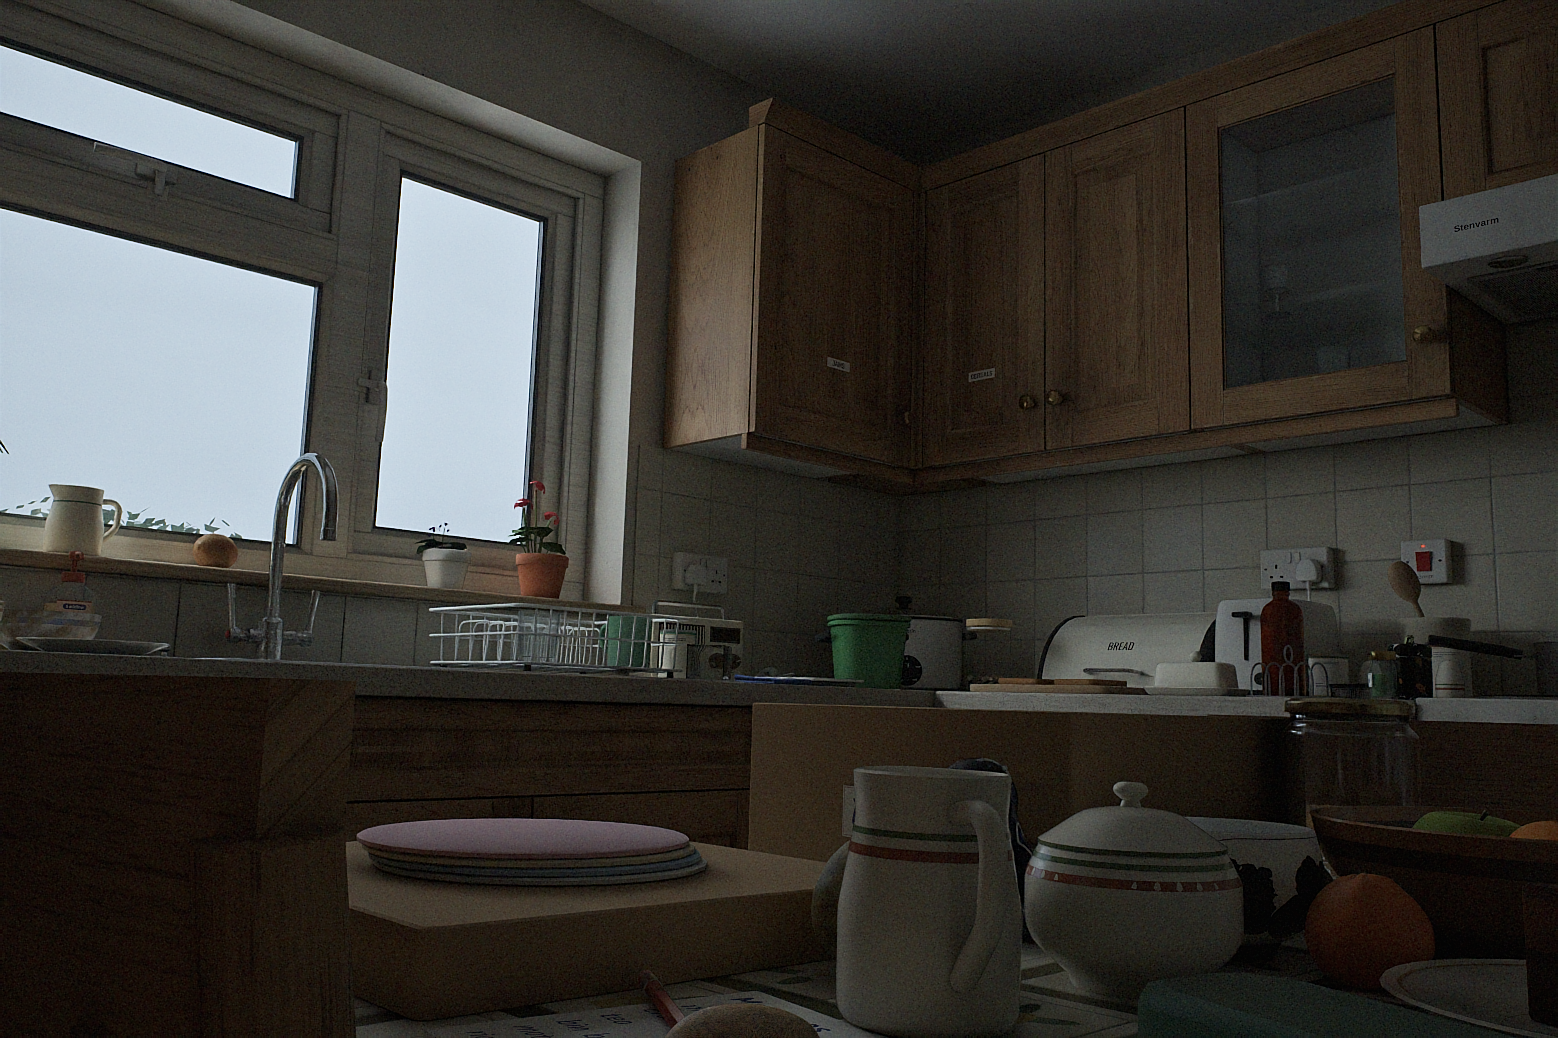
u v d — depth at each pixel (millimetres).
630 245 3041
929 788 504
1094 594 3118
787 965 632
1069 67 3199
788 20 3019
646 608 2938
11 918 280
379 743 1832
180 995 236
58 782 275
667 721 2195
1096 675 2736
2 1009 277
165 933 242
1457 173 2336
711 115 3225
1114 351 2801
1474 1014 535
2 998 277
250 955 218
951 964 489
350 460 2622
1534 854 639
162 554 2352
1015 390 2985
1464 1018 480
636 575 2926
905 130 3576
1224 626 2499
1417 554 2567
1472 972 583
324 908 225
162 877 245
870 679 2794
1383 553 2649
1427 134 2383
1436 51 2401
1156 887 569
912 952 491
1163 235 2750
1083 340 2867
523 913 552
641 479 2960
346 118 2682
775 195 2896
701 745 2245
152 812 251
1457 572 2544
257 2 2426
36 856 277
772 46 3140
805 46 3136
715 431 2878
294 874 221
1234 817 904
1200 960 570
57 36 2323
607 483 2988
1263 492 2848
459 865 635
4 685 297
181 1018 235
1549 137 2236
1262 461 2858
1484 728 1056
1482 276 2256
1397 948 604
